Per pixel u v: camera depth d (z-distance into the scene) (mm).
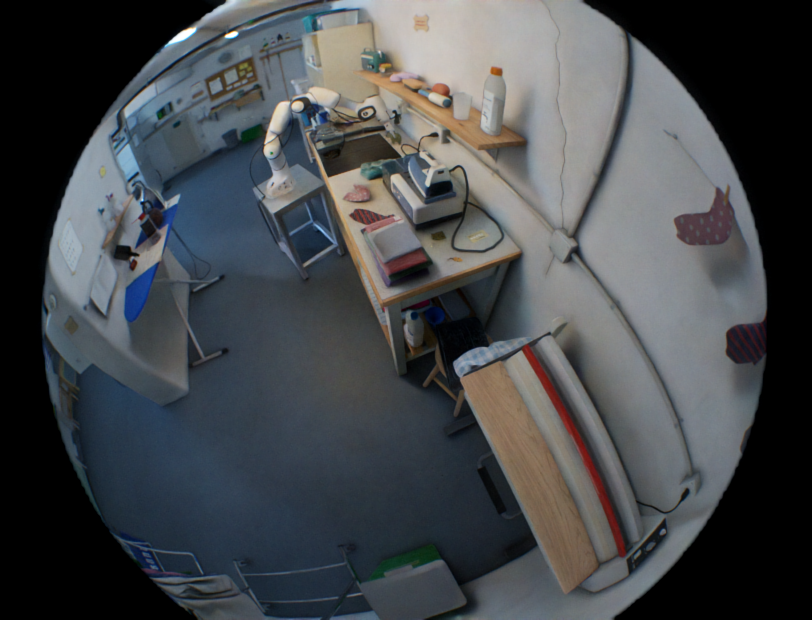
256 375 1836
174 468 1454
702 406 429
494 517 1348
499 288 1383
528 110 723
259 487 1456
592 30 261
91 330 844
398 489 1469
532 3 332
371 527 1354
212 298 2190
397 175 1205
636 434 740
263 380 1817
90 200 745
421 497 1440
